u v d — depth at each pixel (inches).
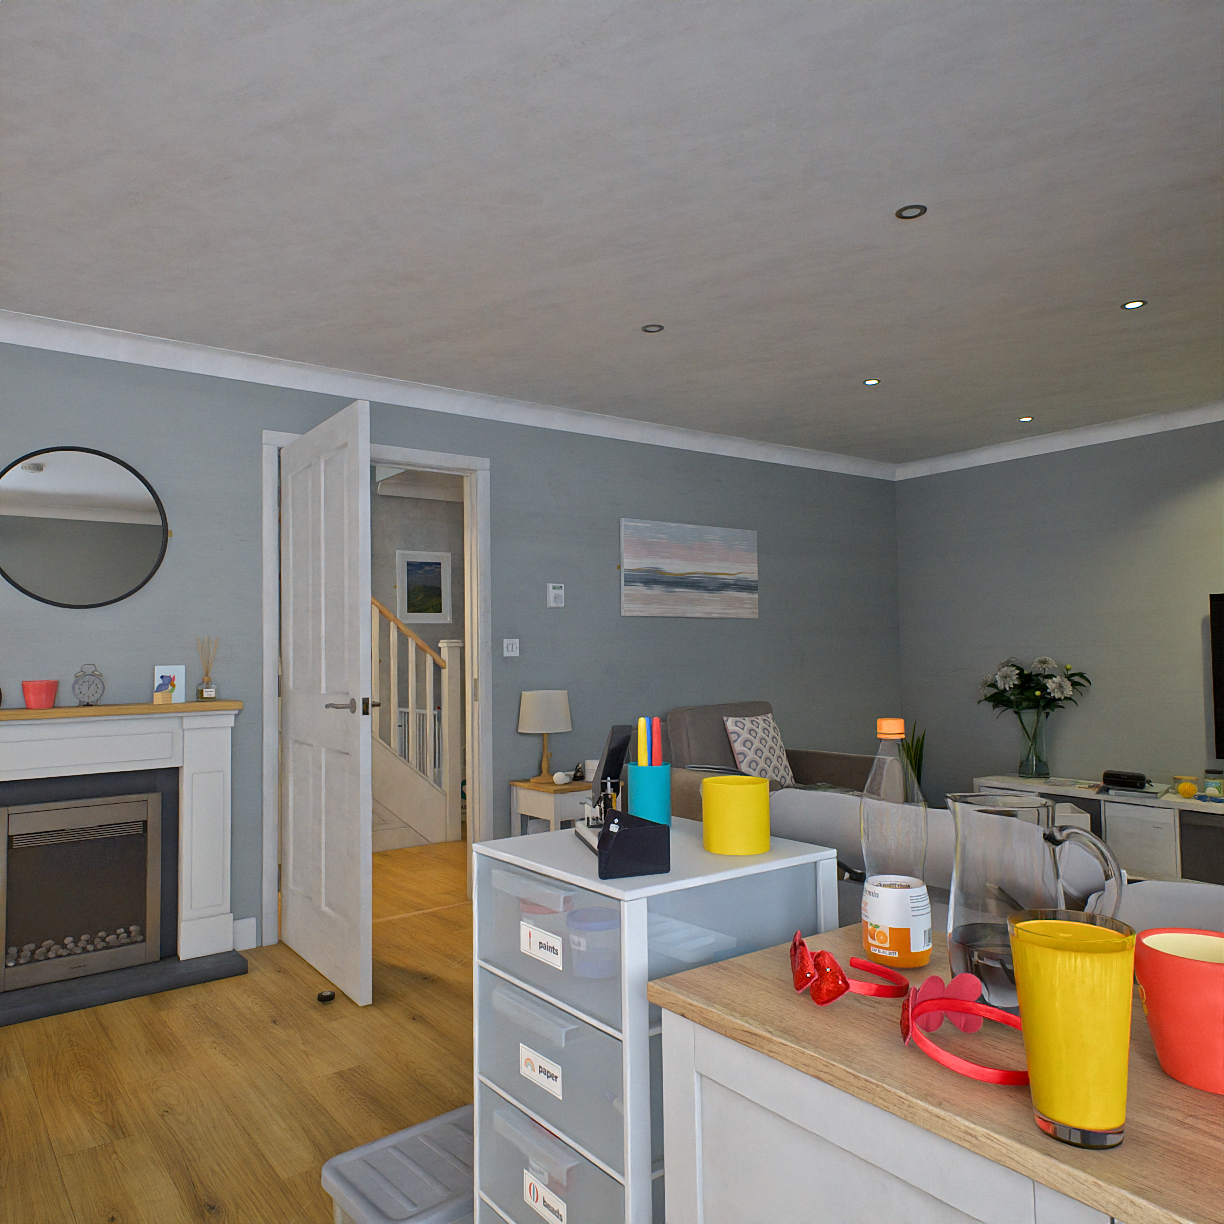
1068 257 119.70
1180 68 81.49
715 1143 39.85
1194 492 197.25
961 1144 29.85
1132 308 137.84
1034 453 224.39
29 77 80.43
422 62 78.43
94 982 131.85
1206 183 101.64
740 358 157.88
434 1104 98.36
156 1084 104.52
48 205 102.62
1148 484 204.36
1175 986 31.79
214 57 77.71
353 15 72.76
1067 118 88.48
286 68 79.13
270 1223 78.73
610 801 55.55
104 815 136.48
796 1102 35.89
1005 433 217.06
